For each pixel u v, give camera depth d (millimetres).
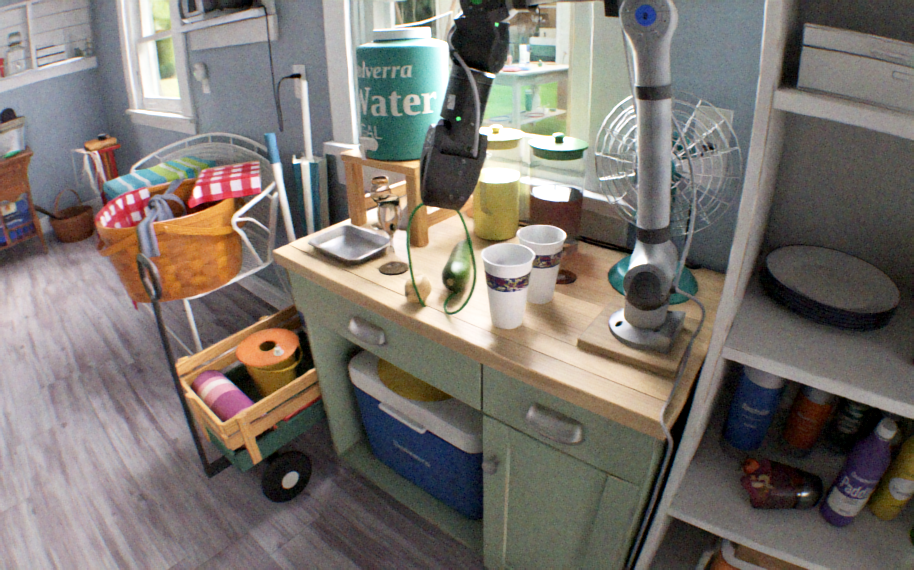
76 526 1092
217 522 1209
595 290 892
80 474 1277
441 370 860
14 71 2772
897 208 679
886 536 598
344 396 1315
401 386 1103
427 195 747
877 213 706
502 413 801
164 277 1433
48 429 1431
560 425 704
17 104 2806
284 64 1616
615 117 968
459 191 753
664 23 537
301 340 1631
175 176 1905
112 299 2324
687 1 812
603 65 943
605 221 1067
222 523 1208
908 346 554
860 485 601
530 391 742
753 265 730
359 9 1329
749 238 540
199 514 1225
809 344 584
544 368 697
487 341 759
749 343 597
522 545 930
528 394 747
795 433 789
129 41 2598
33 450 1322
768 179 611
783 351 576
